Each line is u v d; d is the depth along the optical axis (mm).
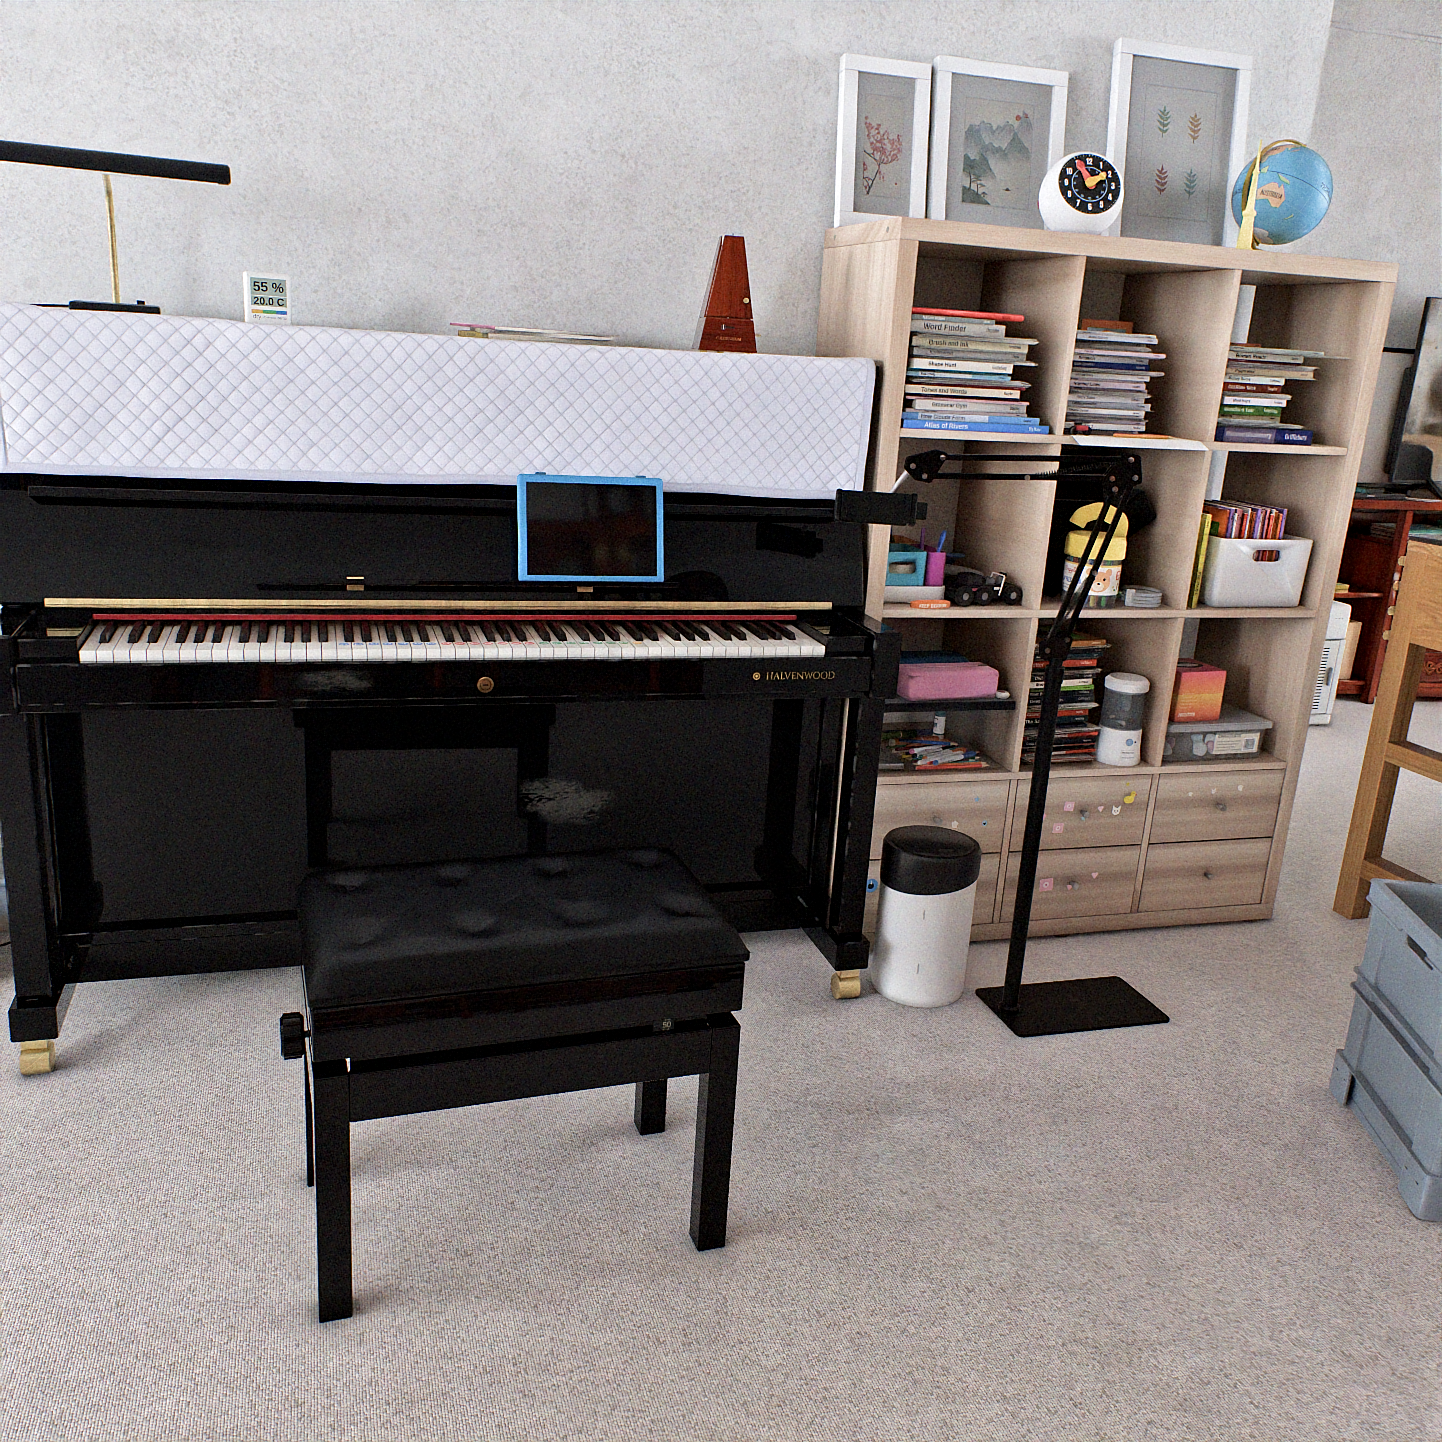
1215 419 2697
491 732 2490
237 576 2214
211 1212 1882
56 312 2055
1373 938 2284
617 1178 2013
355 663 2118
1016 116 2782
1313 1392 1684
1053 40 2791
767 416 2429
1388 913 2218
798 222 2743
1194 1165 2144
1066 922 2950
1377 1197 2094
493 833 2548
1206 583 2875
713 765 2643
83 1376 1585
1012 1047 2472
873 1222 1950
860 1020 2534
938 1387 1649
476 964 1624
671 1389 1618
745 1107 2221
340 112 2443
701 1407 1594
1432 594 2908
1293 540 2865
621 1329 1710
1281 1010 2687
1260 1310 1823
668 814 2645
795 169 2711
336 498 2218
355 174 2479
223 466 2184
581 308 2666
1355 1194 2097
